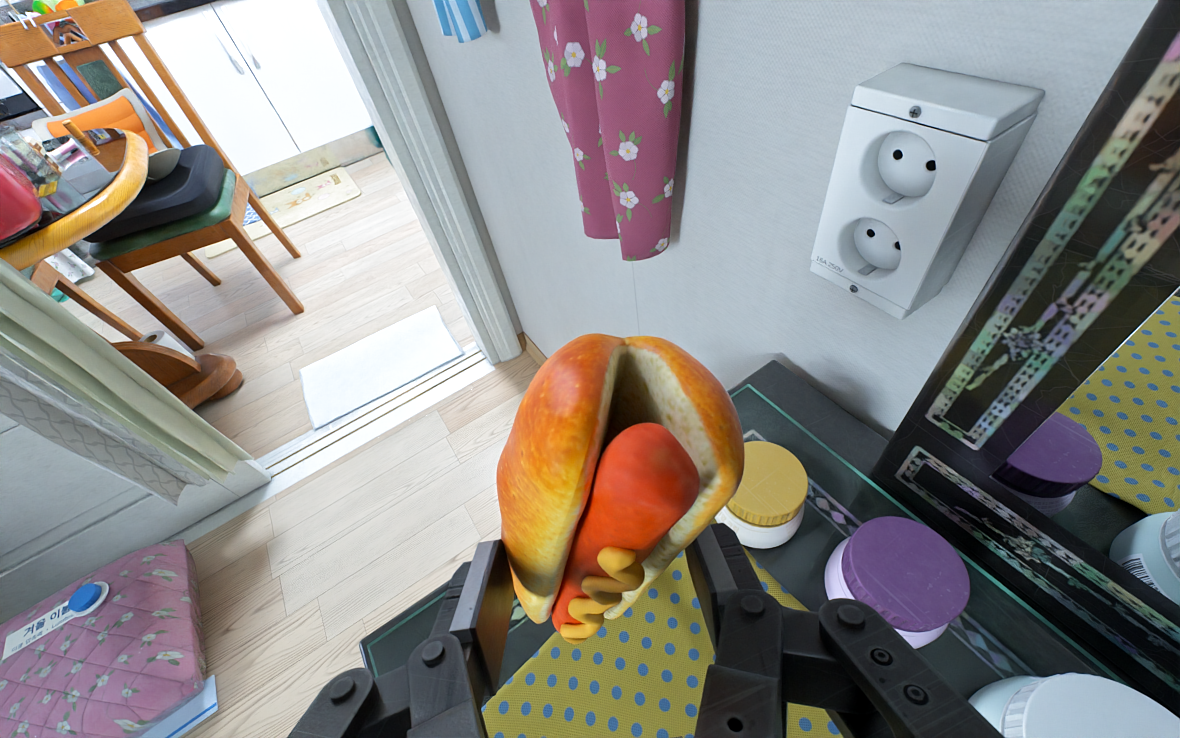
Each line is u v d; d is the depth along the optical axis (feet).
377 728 0.330
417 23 2.862
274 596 3.683
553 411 0.292
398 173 3.639
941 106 0.722
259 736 3.086
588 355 0.319
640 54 1.175
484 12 2.071
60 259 7.200
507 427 4.395
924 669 0.281
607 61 1.193
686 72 1.277
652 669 1.007
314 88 7.782
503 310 4.506
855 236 1.013
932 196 0.796
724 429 0.297
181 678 3.062
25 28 4.641
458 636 0.379
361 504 4.099
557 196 2.419
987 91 0.727
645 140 1.308
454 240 3.847
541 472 0.290
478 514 3.870
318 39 7.456
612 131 1.315
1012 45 0.712
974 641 0.969
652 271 1.987
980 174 0.740
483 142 2.954
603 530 0.315
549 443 0.283
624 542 0.309
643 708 0.966
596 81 1.246
